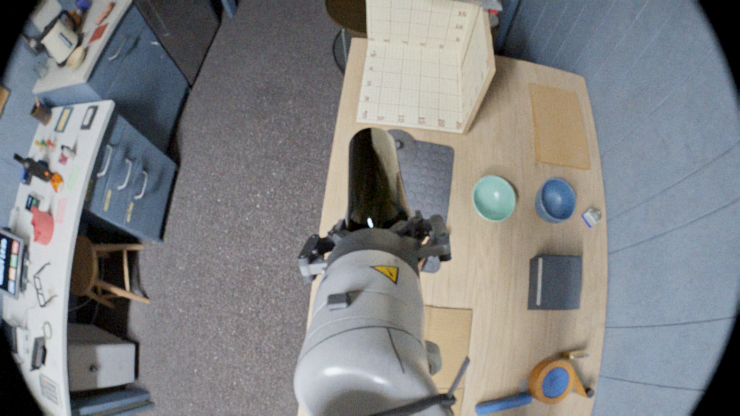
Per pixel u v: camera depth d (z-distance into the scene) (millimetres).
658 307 513
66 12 906
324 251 365
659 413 390
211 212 1742
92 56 1007
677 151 497
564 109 864
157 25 1426
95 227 1703
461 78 890
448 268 770
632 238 660
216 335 1559
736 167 310
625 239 691
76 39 1003
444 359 705
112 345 1266
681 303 438
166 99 1681
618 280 696
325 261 319
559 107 866
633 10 590
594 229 783
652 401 430
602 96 822
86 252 1231
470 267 769
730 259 313
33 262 912
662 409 387
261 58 2021
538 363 691
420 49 930
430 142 853
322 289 219
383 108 874
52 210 975
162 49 1475
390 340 159
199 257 1674
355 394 144
